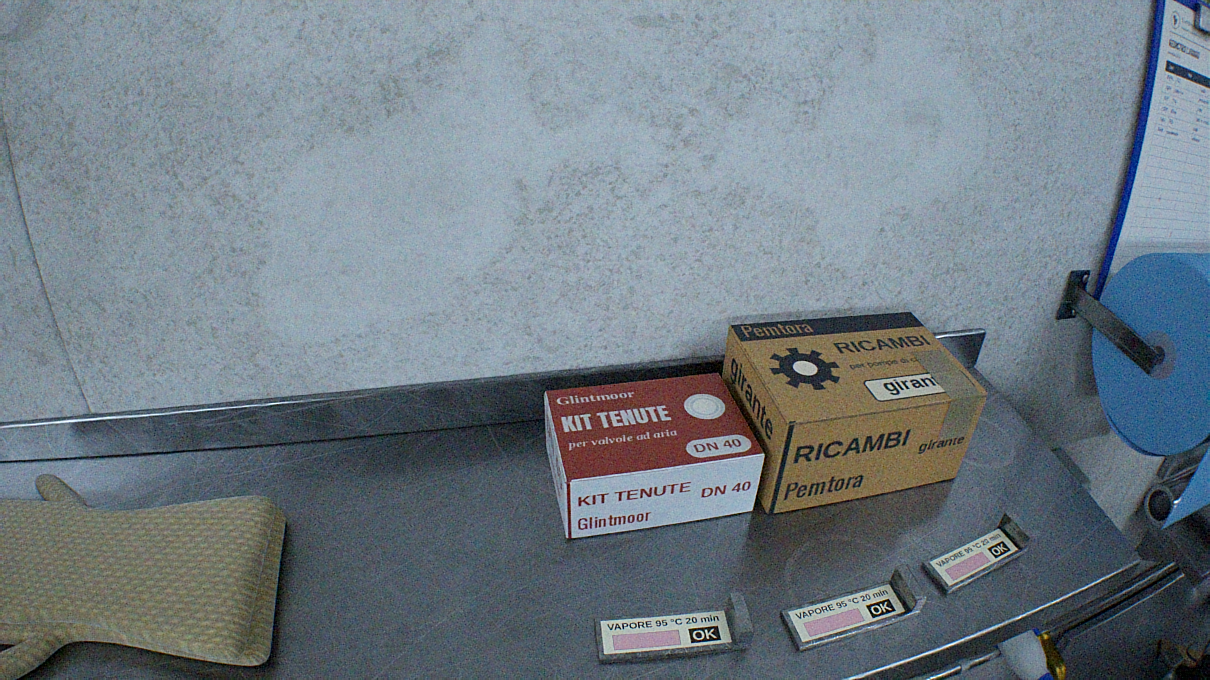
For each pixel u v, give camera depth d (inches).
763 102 15.15
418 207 14.88
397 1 12.30
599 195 15.66
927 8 14.40
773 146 15.81
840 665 12.14
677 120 15.02
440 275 15.90
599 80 14.18
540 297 16.78
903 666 12.13
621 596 13.68
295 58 12.41
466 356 17.23
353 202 14.46
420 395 17.19
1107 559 13.76
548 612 13.28
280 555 13.64
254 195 13.77
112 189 12.66
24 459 15.30
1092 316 19.77
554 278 16.58
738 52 14.37
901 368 15.88
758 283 17.84
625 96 14.49
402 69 13.13
